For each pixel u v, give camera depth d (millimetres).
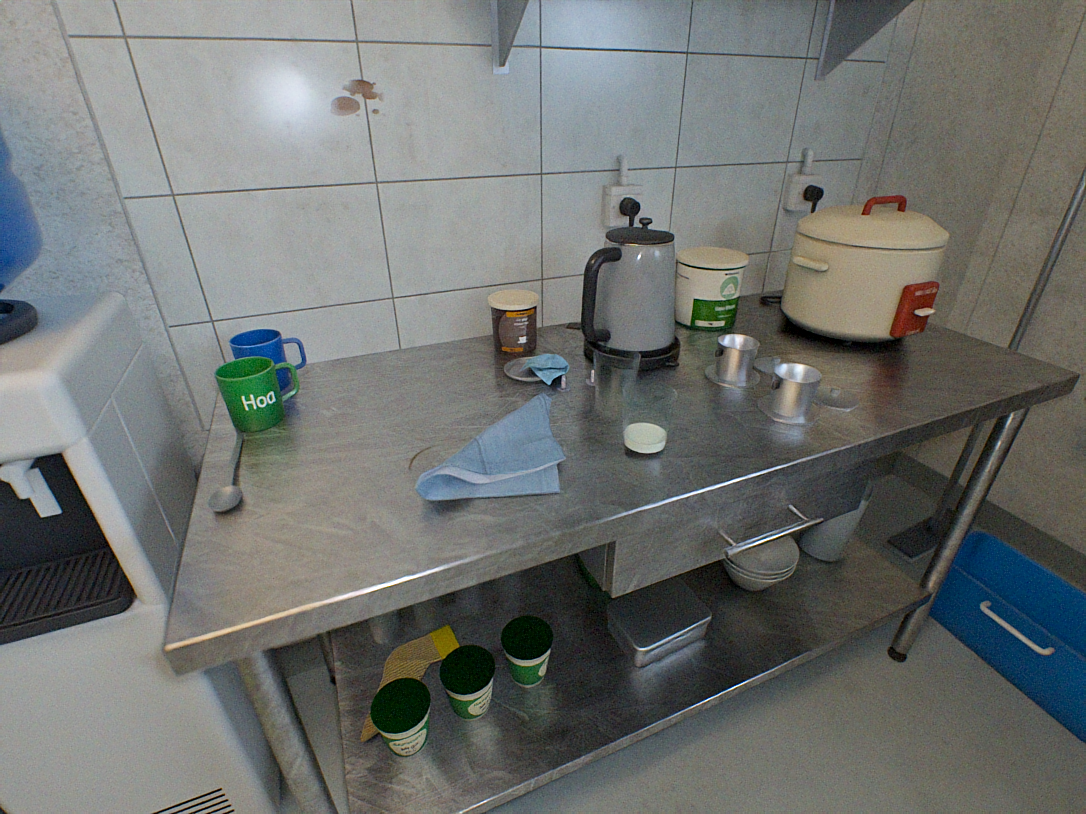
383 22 812
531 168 998
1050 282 1468
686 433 776
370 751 921
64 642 680
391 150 894
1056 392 935
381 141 883
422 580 550
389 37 823
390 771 892
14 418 551
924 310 978
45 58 689
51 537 719
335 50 804
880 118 1264
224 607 509
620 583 715
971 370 956
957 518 1130
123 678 736
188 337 900
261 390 761
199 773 869
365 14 799
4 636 634
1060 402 1500
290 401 866
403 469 703
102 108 731
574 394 882
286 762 637
